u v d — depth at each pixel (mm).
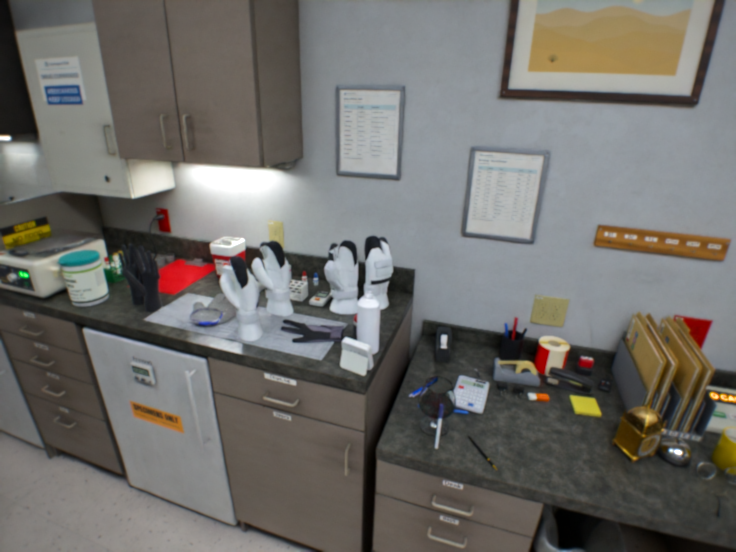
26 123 1880
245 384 1247
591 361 1380
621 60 1120
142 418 1513
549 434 1149
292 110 1416
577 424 1186
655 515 909
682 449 1036
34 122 1914
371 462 1310
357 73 1371
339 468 1254
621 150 1207
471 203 1406
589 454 1081
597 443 1117
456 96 1300
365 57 1343
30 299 1488
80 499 1719
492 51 1220
